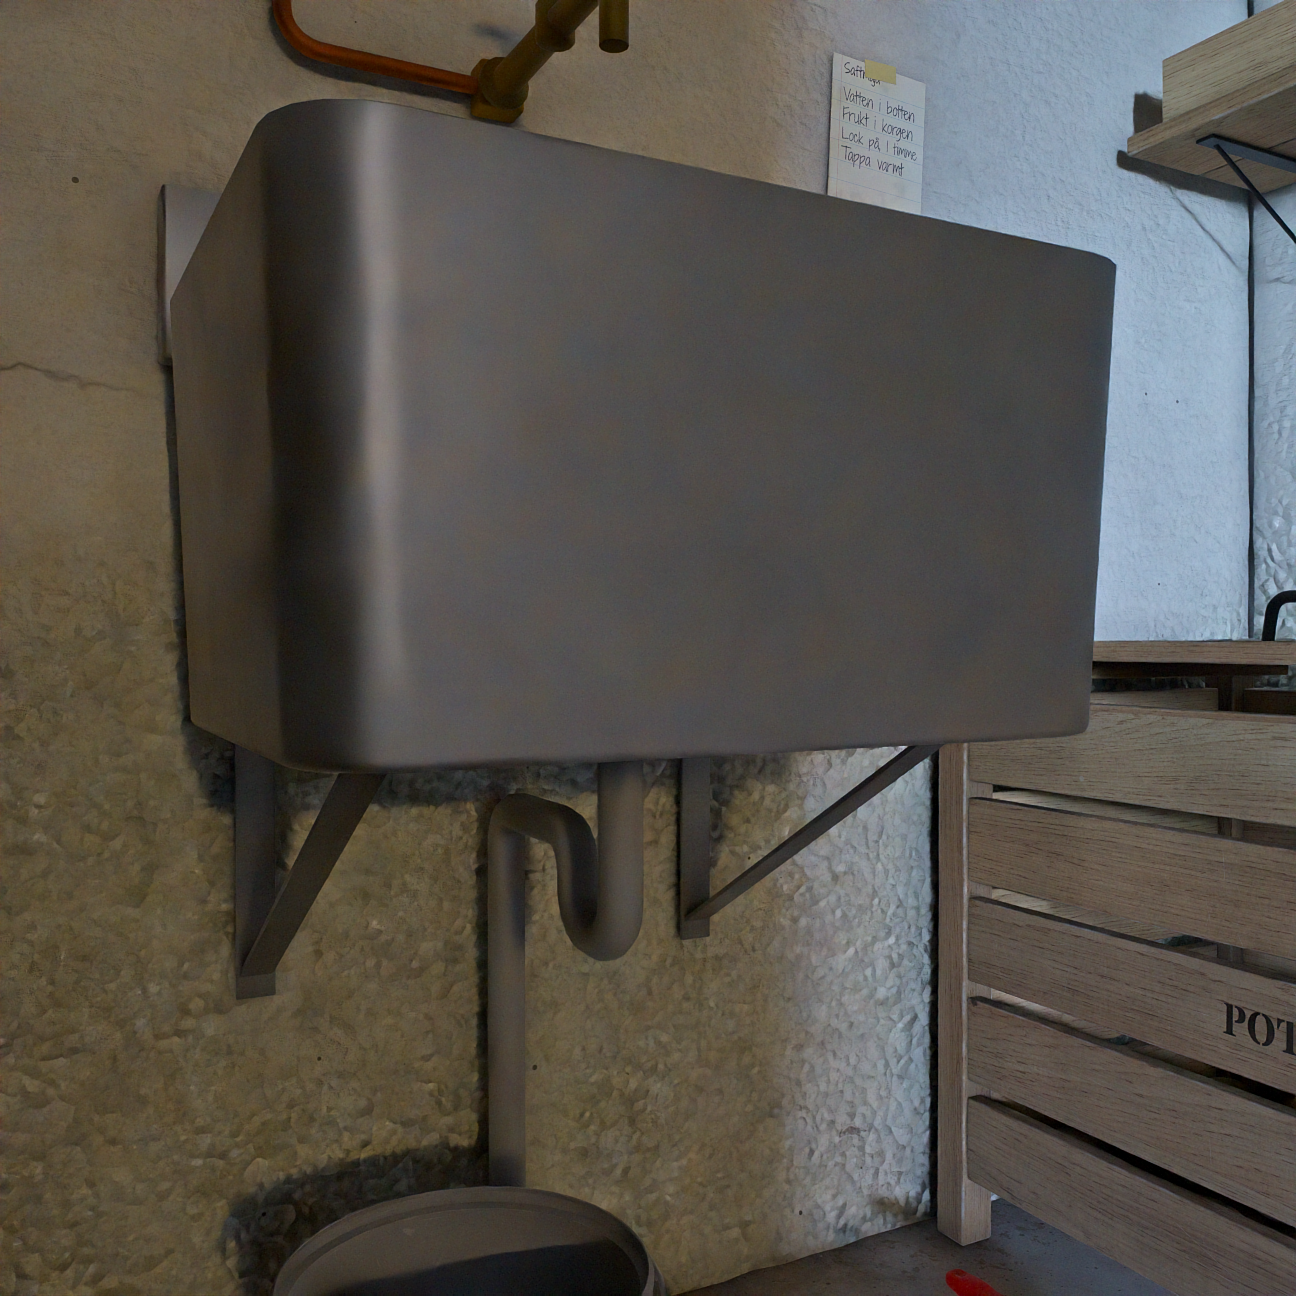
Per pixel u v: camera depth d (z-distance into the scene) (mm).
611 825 819
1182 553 1480
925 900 1288
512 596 574
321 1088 989
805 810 1219
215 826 952
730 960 1175
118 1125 916
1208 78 1308
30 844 891
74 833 900
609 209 588
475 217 557
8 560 880
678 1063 1148
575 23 896
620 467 598
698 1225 1164
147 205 922
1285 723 924
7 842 883
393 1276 846
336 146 532
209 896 949
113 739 914
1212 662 963
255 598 609
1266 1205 939
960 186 1304
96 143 904
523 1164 1020
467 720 567
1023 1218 1297
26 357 884
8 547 880
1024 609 730
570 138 1088
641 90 1120
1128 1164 1072
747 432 632
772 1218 1201
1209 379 1501
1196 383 1490
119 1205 916
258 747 621
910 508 685
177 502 933
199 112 937
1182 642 987
